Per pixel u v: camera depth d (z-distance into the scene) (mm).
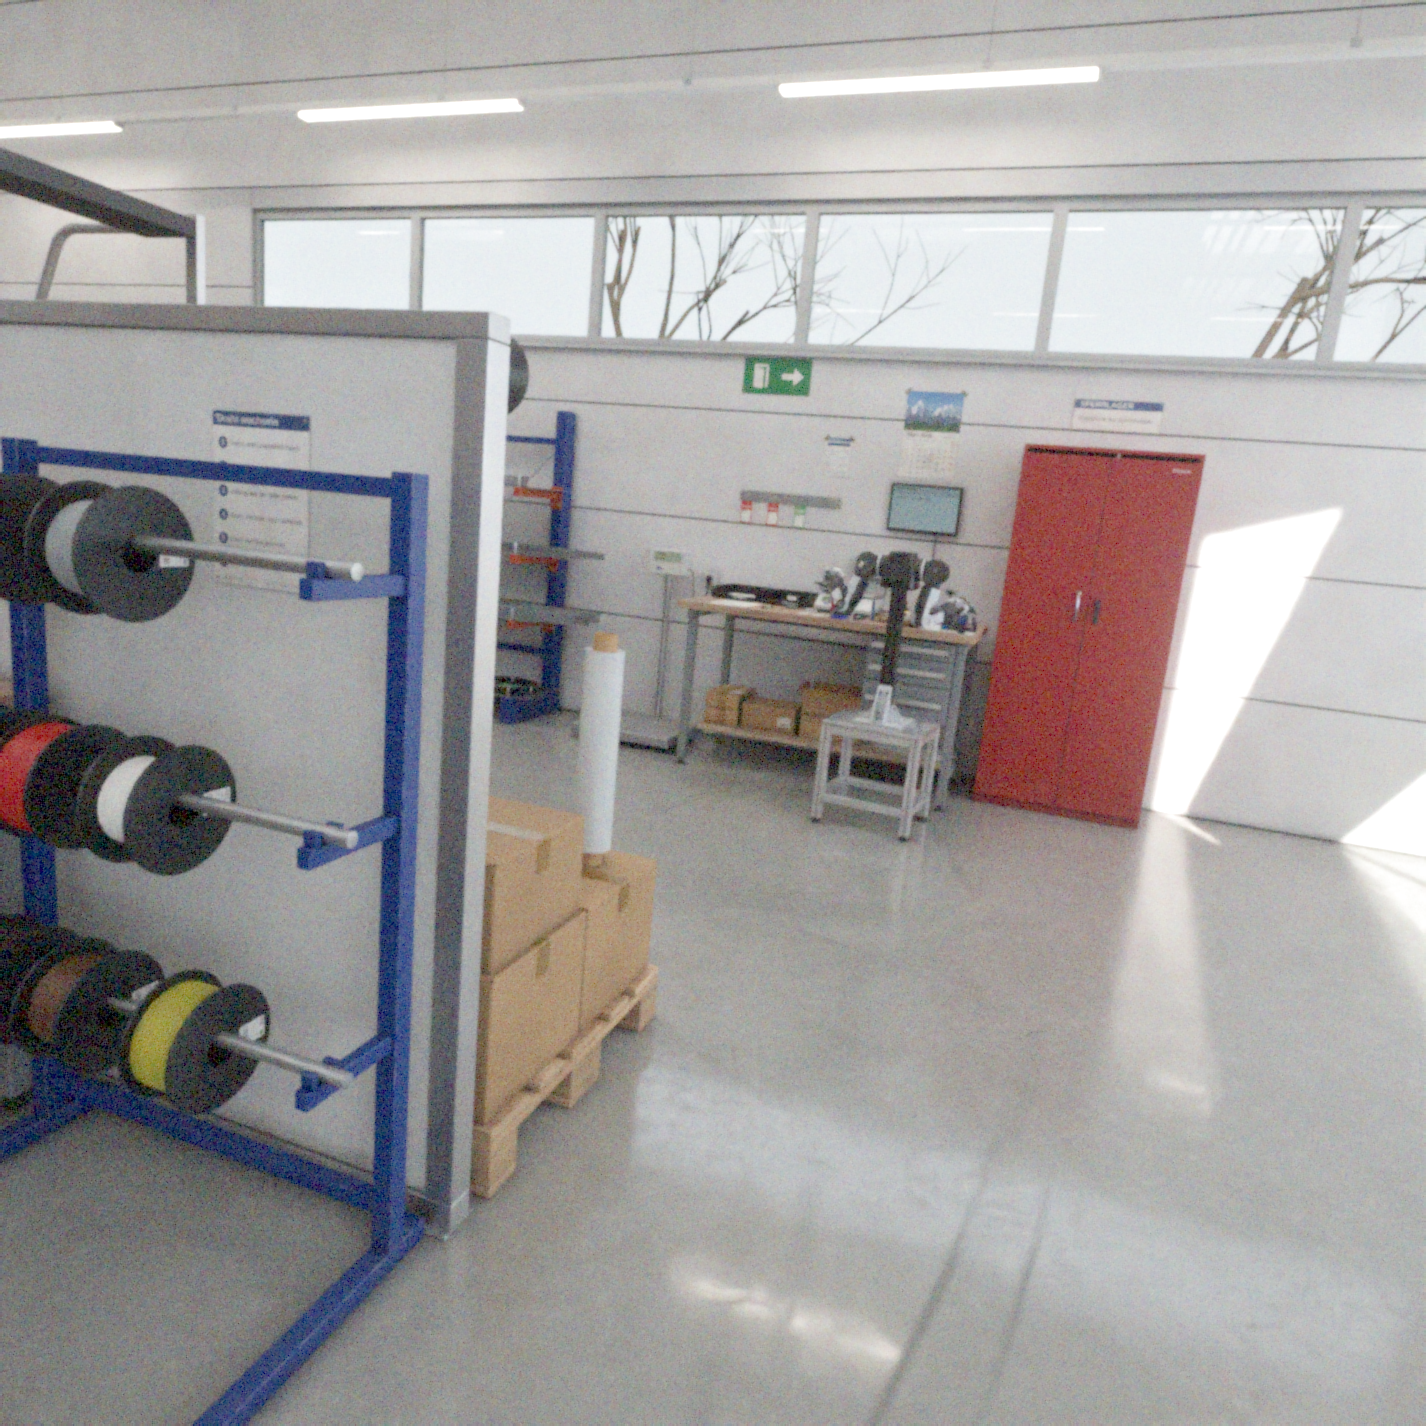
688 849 3931
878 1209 1955
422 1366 1512
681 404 5736
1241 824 5049
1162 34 4644
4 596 1470
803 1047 2532
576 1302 1660
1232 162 4636
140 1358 1481
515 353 1644
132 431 1761
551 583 6052
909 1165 2100
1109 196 4849
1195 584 4953
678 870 3692
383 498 1599
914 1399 1535
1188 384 4828
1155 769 5150
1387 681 4731
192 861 1502
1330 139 4484
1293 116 4518
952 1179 2067
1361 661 4755
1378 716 4783
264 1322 1564
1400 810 4795
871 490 5435
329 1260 1700
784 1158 2085
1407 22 4325
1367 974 3327
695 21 5375
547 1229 1819
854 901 3549
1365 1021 2976
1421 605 4637
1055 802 4896
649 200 5616
